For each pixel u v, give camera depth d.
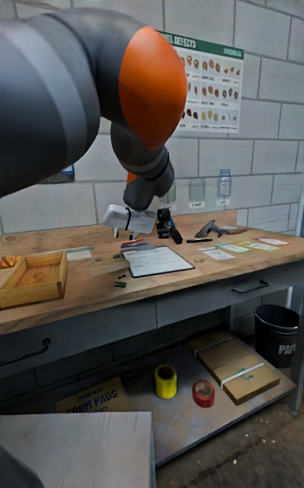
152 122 0.356
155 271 0.748
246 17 1.208
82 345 0.637
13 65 0.183
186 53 1.122
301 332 1.109
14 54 0.185
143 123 0.360
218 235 1.227
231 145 1.353
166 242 1.133
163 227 1.247
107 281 0.698
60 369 1.241
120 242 1.177
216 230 1.183
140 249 0.993
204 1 1.106
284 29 1.315
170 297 0.723
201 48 1.146
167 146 1.194
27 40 0.198
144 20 1.022
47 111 0.203
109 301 0.604
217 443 1.116
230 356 1.326
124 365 1.347
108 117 0.378
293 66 1.399
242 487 0.958
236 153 1.380
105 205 1.134
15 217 0.992
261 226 1.608
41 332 0.582
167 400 1.122
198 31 1.125
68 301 0.587
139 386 1.204
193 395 1.108
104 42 0.307
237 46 1.224
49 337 0.593
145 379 1.245
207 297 0.787
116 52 0.306
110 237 1.164
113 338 0.672
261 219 1.593
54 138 0.218
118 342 1.351
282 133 1.487
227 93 1.259
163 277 0.707
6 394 1.155
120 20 0.309
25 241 1.013
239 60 1.243
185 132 1.216
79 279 0.724
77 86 0.227
